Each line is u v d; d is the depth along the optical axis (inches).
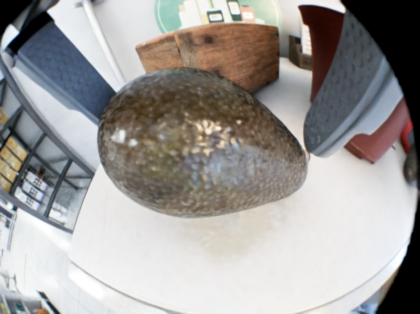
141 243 3.16
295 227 2.41
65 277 34.35
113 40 9.15
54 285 32.28
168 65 4.42
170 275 2.61
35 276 35.33
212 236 2.85
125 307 2.36
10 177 12.54
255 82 4.79
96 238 3.51
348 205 2.02
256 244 2.52
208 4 5.24
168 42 3.31
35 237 50.71
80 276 2.99
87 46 9.09
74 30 6.58
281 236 2.42
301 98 4.51
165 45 3.54
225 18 5.97
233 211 2.09
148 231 3.29
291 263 2.05
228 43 3.01
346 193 2.19
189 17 6.39
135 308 2.33
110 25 7.47
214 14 5.88
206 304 2.10
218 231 2.88
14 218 73.21
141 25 8.05
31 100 14.07
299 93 4.74
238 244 2.61
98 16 6.07
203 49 2.90
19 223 67.46
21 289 28.47
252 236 2.61
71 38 7.40
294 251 2.15
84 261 3.16
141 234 3.29
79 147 26.70
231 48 3.18
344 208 2.05
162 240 3.09
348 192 2.17
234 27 2.64
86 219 3.99
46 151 29.40
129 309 2.32
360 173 2.16
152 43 3.94
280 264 2.13
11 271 38.62
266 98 4.94
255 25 2.79
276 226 2.57
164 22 6.89
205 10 5.72
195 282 2.42
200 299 2.18
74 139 24.35
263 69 4.52
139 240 3.21
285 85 5.30
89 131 21.99
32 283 32.53
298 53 5.56
